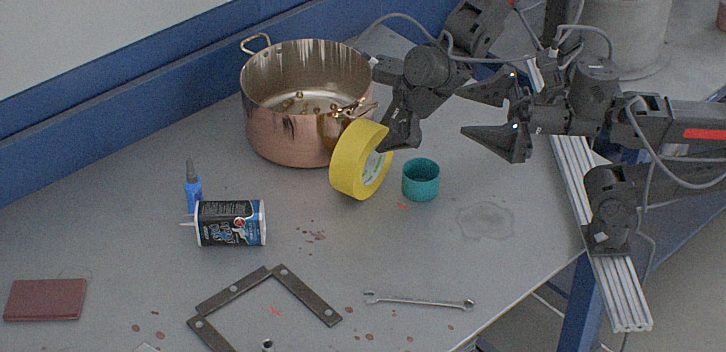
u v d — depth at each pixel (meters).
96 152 1.654
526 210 1.561
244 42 1.719
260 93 1.760
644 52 2.013
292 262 1.473
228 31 1.767
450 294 1.419
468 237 1.513
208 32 1.734
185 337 1.357
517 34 2.163
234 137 1.715
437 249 1.493
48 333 1.362
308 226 1.535
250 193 1.598
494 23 1.419
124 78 1.653
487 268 1.460
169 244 1.504
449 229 1.528
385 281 1.441
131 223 1.542
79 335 1.360
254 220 1.456
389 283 1.438
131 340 1.353
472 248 1.494
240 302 1.409
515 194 1.592
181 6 1.658
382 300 1.411
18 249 1.496
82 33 1.543
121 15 1.579
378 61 1.462
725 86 2.075
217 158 1.670
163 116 1.720
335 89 1.800
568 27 1.210
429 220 1.544
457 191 1.598
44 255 1.486
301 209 1.566
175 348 1.342
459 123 1.743
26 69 1.503
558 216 1.549
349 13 1.926
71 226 1.537
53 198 1.590
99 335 1.360
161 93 1.689
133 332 1.364
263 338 1.356
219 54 1.737
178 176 1.633
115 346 1.344
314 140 1.593
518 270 1.456
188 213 1.560
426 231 1.524
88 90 1.612
